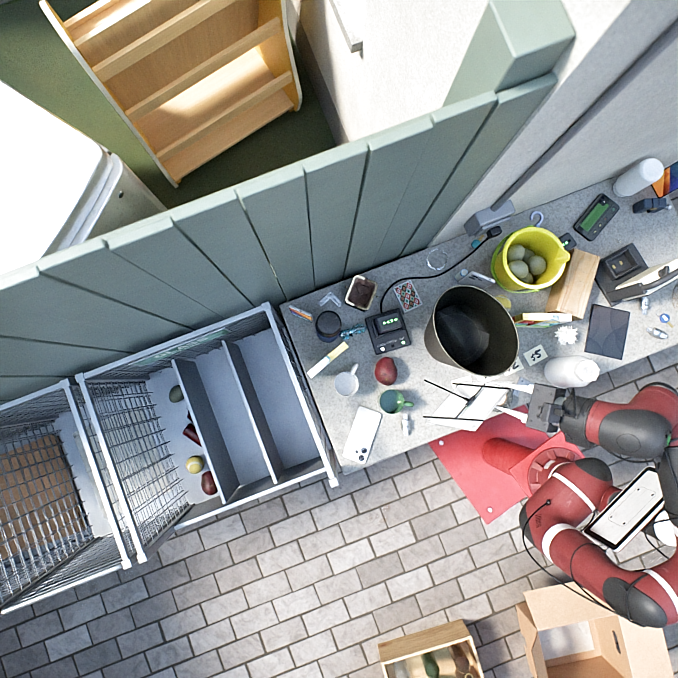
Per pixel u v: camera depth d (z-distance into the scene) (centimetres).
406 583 242.5
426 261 174.8
